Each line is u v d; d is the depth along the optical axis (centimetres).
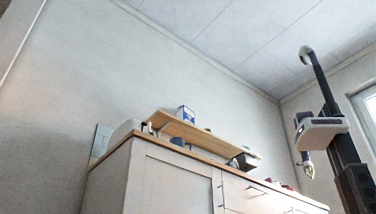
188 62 276.4
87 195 144.3
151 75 232.0
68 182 149.1
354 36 282.7
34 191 137.0
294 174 301.9
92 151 165.2
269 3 253.6
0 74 129.3
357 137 268.6
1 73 129.8
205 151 229.3
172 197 126.3
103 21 226.6
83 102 178.4
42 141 150.7
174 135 212.7
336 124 167.5
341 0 252.2
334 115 170.8
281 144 315.7
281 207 173.5
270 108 341.8
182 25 270.6
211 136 214.2
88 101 181.1
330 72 317.2
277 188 178.1
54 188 143.3
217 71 304.0
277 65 312.1
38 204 135.4
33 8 158.9
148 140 131.5
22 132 146.5
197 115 245.3
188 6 255.1
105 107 187.2
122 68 214.7
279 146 310.7
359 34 280.9
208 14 261.6
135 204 112.3
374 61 284.3
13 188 132.1
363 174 156.1
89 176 153.2
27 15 154.1
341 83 303.3
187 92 252.1
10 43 139.8
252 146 276.8
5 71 131.4
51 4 200.5
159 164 130.5
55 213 138.2
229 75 315.7
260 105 329.2
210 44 288.5
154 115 192.9
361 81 286.7
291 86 338.9
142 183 118.9
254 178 167.9
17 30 145.8
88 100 181.4
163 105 223.8
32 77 164.7
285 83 334.7
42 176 142.4
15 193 131.7
